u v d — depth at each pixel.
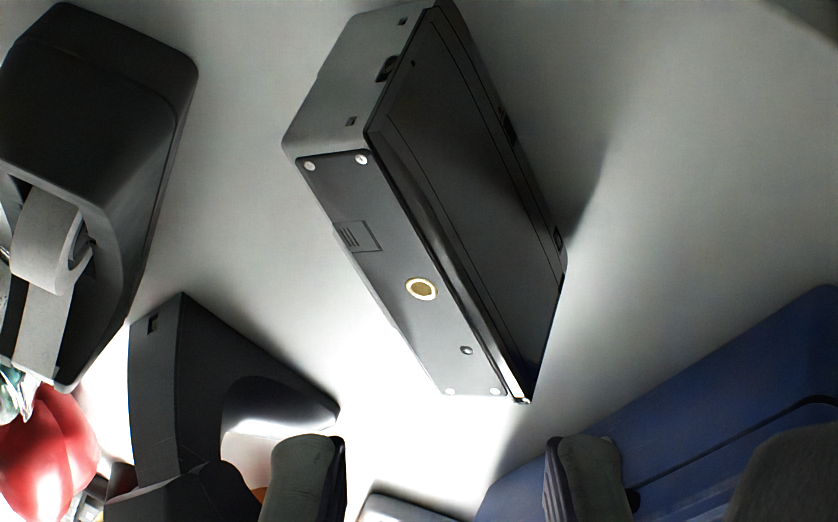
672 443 0.355
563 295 0.377
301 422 0.486
